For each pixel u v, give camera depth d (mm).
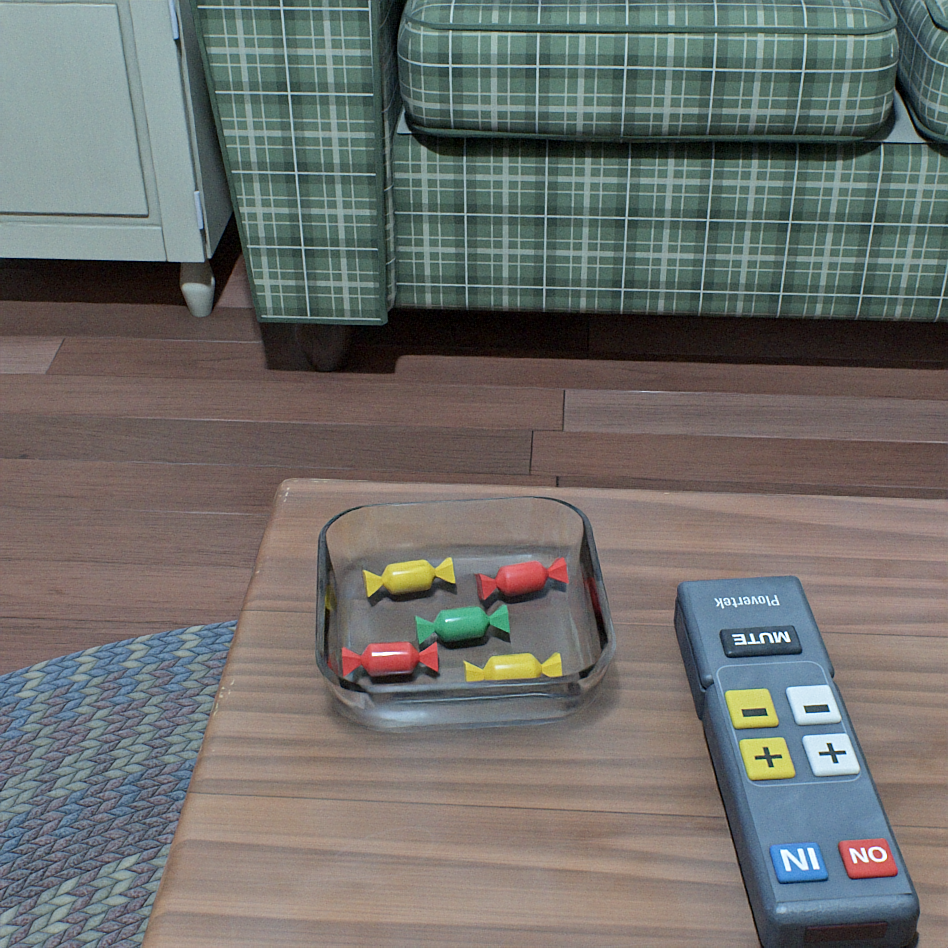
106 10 1579
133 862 1149
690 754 634
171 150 1667
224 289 1890
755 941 557
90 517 1509
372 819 607
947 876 581
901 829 600
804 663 639
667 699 660
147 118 1646
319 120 1484
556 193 1552
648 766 628
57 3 1580
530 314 1832
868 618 702
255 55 1449
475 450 1597
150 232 1730
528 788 619
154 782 1215
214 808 612
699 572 731
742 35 1421
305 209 1543
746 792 581
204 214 1732
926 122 1482
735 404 1665
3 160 1690
